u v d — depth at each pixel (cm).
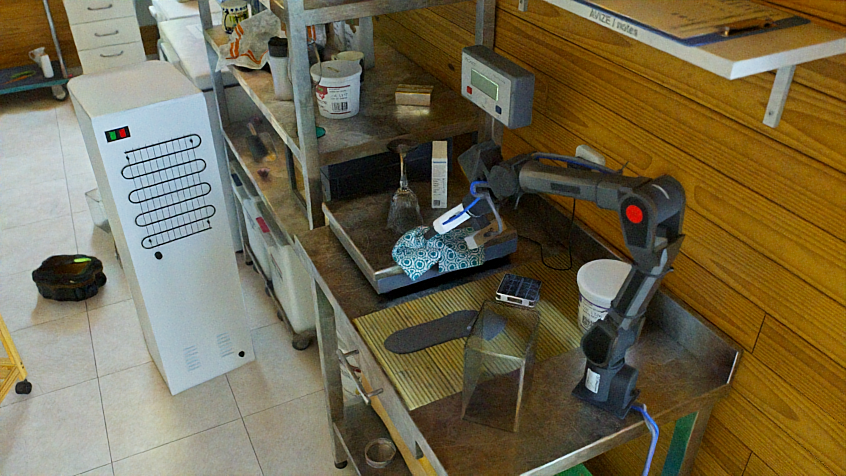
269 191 230.0
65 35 487.7
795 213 108.9
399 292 152.8
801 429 118.6
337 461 216.5
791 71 102.2
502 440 119.1
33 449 227.1
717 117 117.7
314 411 238.9
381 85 203.1
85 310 285.4
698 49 90.0
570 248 161.1
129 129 193.4
